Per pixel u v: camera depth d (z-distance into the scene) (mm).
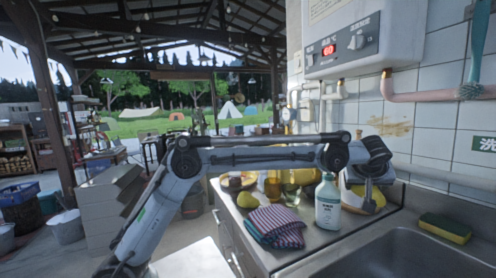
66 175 2337
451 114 530
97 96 38795
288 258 471
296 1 1045
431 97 530
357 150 319
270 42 3889
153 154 5741
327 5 620
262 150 309
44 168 4426
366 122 762
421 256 531
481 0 424
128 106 42374
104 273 297
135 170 2174
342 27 581
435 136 568
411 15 500
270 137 266
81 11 3245
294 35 1096
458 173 509
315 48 689
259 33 5259
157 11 3714
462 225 503
